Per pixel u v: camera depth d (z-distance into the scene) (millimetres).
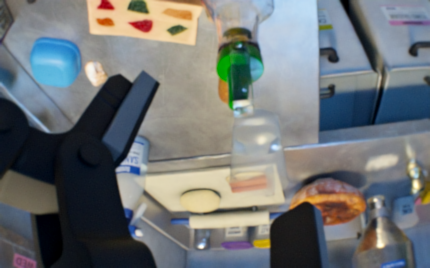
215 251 1462
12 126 50
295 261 109
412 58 915
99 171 62
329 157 901
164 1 443
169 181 1018
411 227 1264
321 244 109
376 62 1037
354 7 1230
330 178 972
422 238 1219
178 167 969
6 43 515
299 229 119
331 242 1348
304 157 902
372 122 1145
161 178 1001
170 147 830
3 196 58
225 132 765
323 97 956
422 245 1202
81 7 464
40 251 60
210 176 978
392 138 808
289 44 530
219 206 1199
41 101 632
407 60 915
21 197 59
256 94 645
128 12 457
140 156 757
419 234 1234
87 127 73
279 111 691
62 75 535
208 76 605
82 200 55
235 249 1377
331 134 856
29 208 62
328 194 912
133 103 83
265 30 507
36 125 627
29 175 54
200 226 1238
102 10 451
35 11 460
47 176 57
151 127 754
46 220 66
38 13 465
